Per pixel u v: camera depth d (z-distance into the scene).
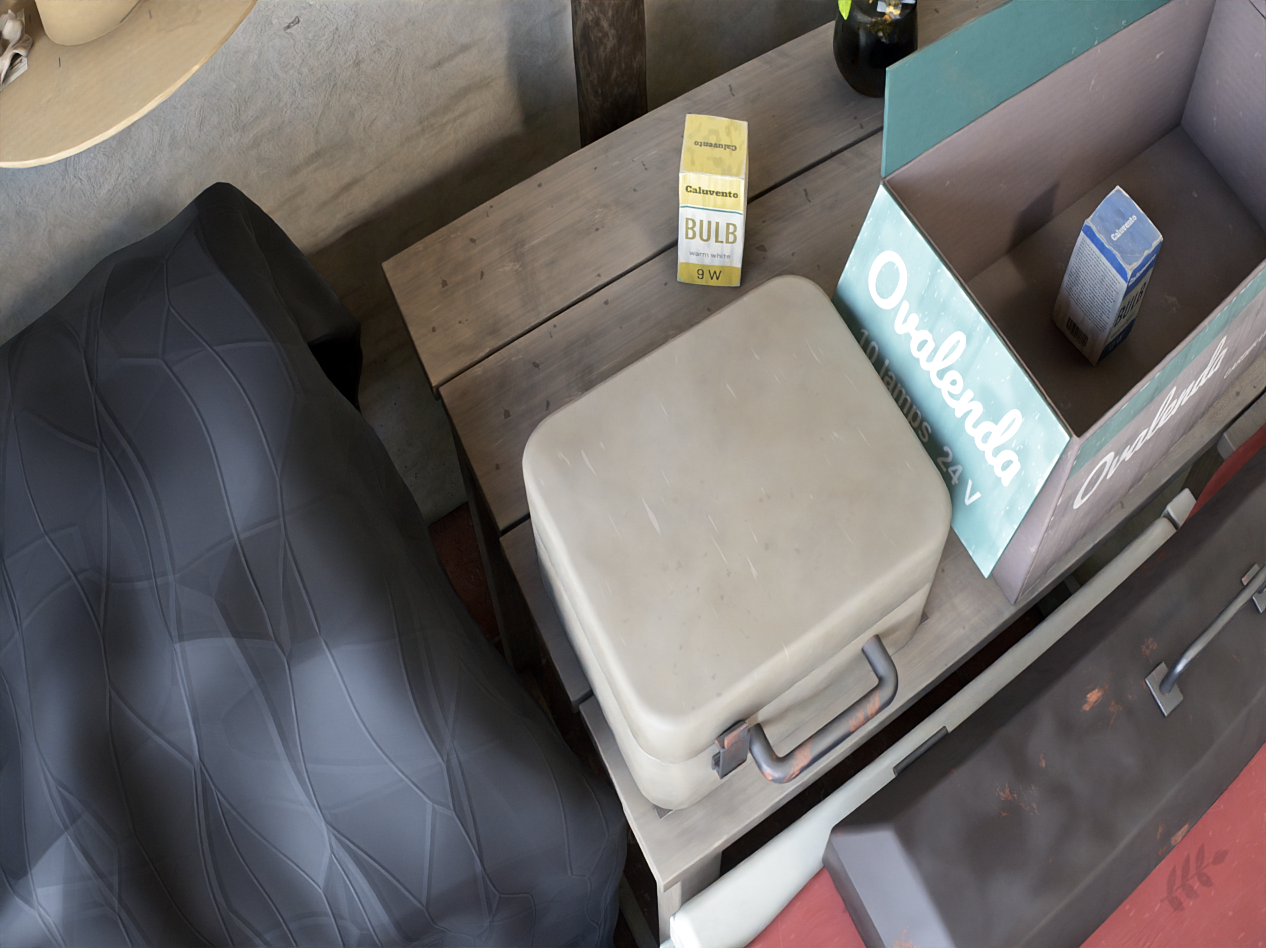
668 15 1.610
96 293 0.804
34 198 1.175
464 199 1.624
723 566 0.817
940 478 0.845
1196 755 0.791
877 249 0.893
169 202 1.318
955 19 1.260
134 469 0.732
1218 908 0.827
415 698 0.803
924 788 0.797
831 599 0.805
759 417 0.868
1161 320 1.073
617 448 0.858
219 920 0.781
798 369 0.885
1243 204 1.143
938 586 0.962
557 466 0.853
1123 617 0.844
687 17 1.633
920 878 0.765
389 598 0.796
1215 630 0.785
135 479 0.732
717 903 0.856
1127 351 1.057
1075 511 0.894
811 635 0.795
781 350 0.893
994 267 1.099
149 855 0.730
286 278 0.967
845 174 1.155
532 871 0.882
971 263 1.071
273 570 0.760
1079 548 0.974
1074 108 1.005
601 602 0.807
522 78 1.538
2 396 0.756
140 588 0.732
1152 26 1.000
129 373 0.755
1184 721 0.803
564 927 1.003
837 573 0.813
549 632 0.952
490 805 0.834
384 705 0.798
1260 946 0.809
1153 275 1.097
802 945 0.833
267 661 0.769
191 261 0.794
